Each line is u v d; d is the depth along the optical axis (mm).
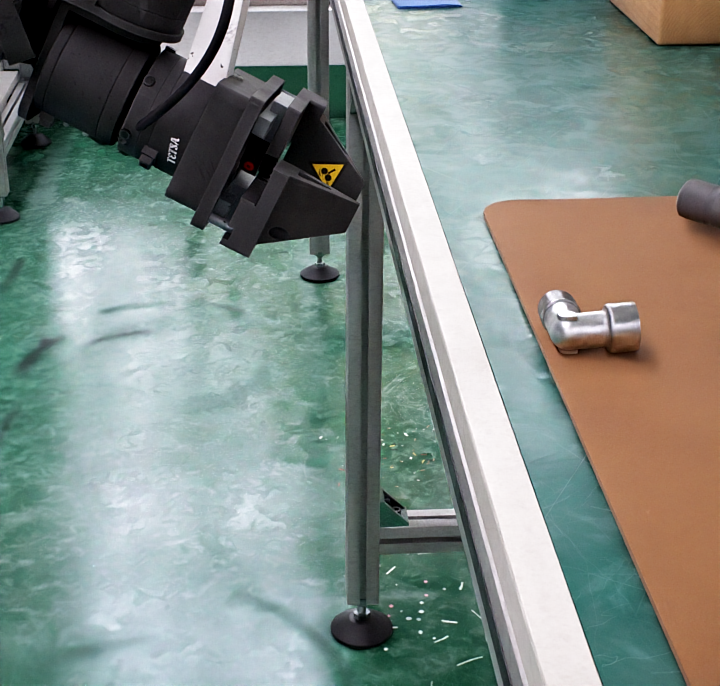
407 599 1866
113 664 1745
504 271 834
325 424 2298
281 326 2641
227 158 663
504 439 651
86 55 680
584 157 1029
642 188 967
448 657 1757
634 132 1084
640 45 1335
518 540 576
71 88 683
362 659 1753
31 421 2307
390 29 1396
